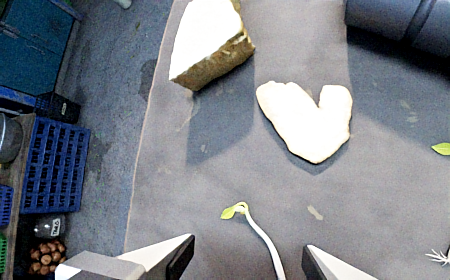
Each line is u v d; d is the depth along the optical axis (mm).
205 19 131
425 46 90
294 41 137
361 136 111
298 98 124
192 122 157
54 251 1287
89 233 1292
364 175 107
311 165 119
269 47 144
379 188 103
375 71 114
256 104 140
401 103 105
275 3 149
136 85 1348
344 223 107
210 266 131
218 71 147
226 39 121
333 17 129
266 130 134
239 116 143
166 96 173
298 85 131
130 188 1202
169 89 173
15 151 1074
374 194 103
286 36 140
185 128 159
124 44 1505
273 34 144
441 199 90
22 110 1648
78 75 1709
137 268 51
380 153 106
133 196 168
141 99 1301
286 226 118
